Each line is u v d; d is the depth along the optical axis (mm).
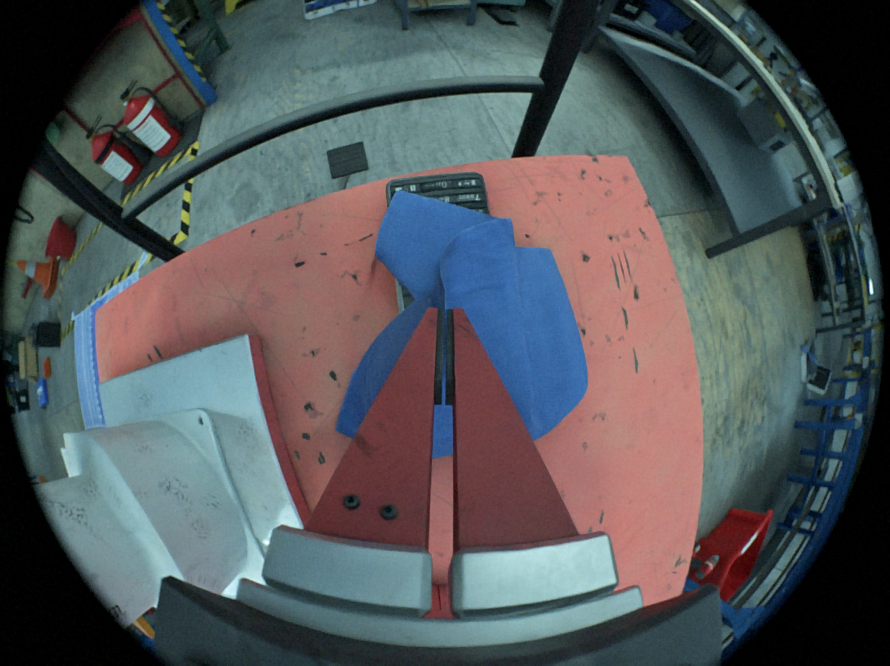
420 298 128
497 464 51
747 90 1070
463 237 134
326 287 169
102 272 730
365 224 175
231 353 144
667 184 934
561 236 182
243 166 826
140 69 357
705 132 738
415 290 144
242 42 929
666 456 170
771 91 231
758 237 603
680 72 811
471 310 141
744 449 829
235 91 871
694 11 275
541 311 155
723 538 661
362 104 194
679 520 164
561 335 154
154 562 53
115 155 557
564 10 123
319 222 173
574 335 156
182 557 65
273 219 172
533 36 1010
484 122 897
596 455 168
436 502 159
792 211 400
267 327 164
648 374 176
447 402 78
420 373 72
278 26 952
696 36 910
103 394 128
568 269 180
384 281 172
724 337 875
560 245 182
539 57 980
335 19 963
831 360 1040
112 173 611
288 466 149
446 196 160
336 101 188
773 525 787
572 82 969
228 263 167
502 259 141
